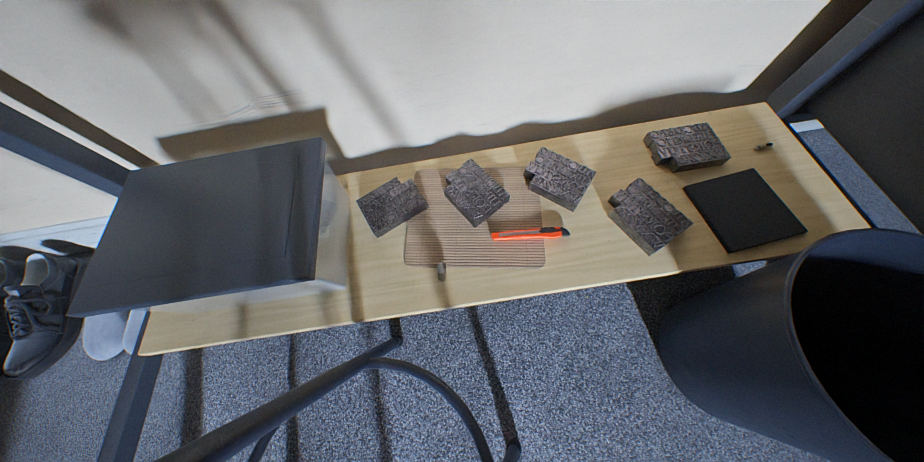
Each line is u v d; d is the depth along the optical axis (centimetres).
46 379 65.8
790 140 51.5
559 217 49.7
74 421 61.3
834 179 49.6
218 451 17.8
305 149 42.6
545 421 53.2
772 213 45.3
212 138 52.6
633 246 46.3
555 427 52.6
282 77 44.0
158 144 52.2
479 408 55.1
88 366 66.1
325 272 49.7
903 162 42.3
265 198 39.4
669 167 51.6
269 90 45.6
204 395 60.9
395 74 46.0
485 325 61.3
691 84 56.2
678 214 45.4
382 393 57.8
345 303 47.0
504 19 40.7
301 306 47.5
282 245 36.0
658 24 44.4
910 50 40.0
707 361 42.5
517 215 50.2
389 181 53.6
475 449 52.4
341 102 49.4
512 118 58.0
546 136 64.3
